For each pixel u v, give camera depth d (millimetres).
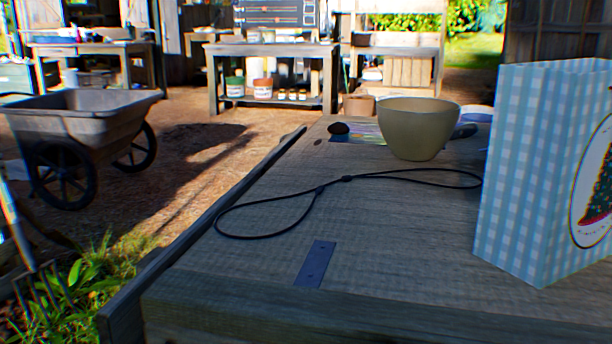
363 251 634
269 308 506
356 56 7101
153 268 657
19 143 2990
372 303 514
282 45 5174
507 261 580
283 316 493
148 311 530
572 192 521
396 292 541
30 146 2969
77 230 2695
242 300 520
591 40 4114
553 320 482
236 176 3603
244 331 503
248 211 762
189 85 8029
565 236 541
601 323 481
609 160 544
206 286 547
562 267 557
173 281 557
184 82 8047
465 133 1189
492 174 578
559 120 492
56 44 5850
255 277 573
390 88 5538
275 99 5637
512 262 573
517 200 560
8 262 2065
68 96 3510
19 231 1743
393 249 639
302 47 5118
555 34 4173
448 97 6858
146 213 2946
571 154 498
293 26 5683
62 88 6182
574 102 475
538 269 540
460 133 1177
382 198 813
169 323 528
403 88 5480
